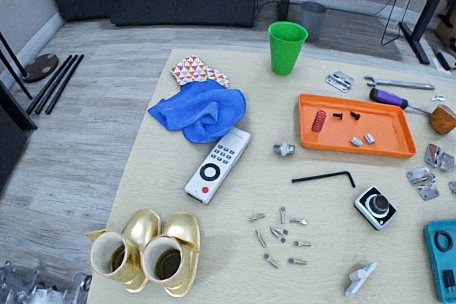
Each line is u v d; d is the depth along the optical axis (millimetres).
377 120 525
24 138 1342
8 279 778
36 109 1517
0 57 1278
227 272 369
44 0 1881
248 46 1886
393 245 384
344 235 397
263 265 374
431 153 476
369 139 488
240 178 453
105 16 2184
